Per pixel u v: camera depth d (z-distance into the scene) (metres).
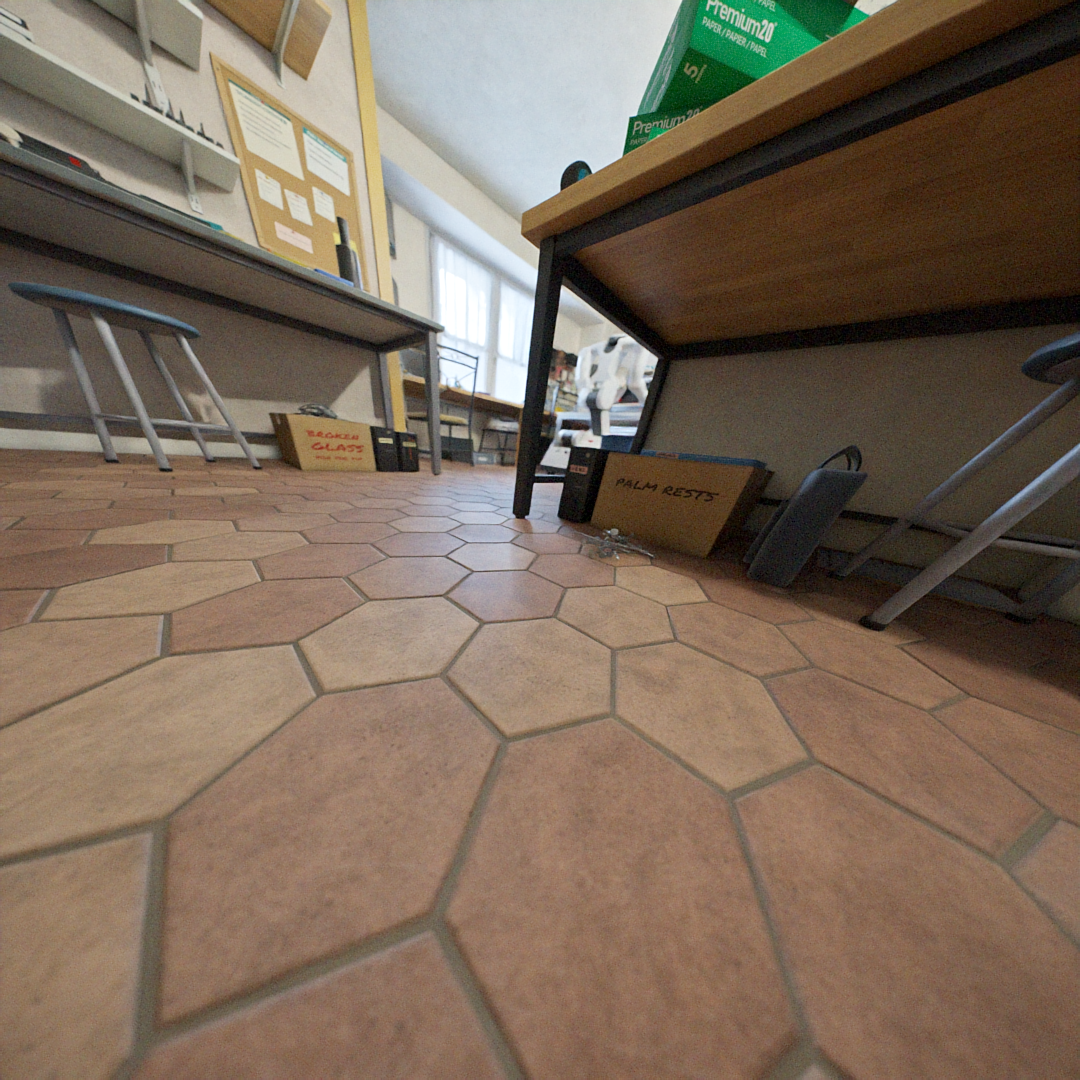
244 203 1.152
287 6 0.924
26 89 0.818
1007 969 0.133
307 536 0.548
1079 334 0.323
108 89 0.800
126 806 0.154
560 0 1.095
